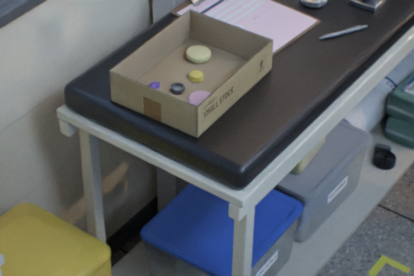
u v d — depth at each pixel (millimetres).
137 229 3150
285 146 2214
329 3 2611
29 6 2270
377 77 2541
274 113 2238
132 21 2696
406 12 2584
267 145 2154
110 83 2233
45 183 2649
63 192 2738
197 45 2409
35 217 2411
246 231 2243
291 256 2858
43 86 2478
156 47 2345
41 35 2394
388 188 3094
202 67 2367
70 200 2783
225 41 2405
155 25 2517
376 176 3137
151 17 2767
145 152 2231
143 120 2213
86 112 2299
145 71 2342
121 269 2809
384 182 3115
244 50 2385
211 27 2407
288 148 2248
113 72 2207
